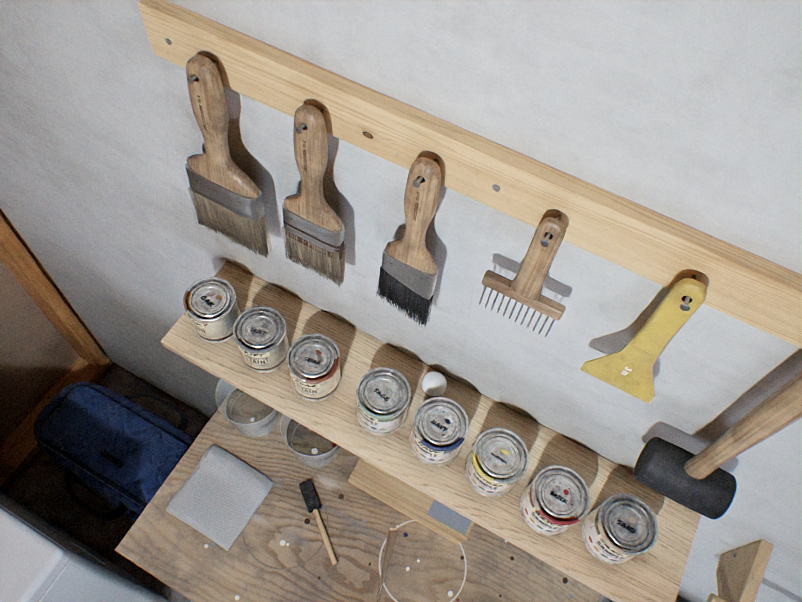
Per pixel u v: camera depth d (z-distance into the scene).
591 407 0.880
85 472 1.811
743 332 0.630
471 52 0.539
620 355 0.668
